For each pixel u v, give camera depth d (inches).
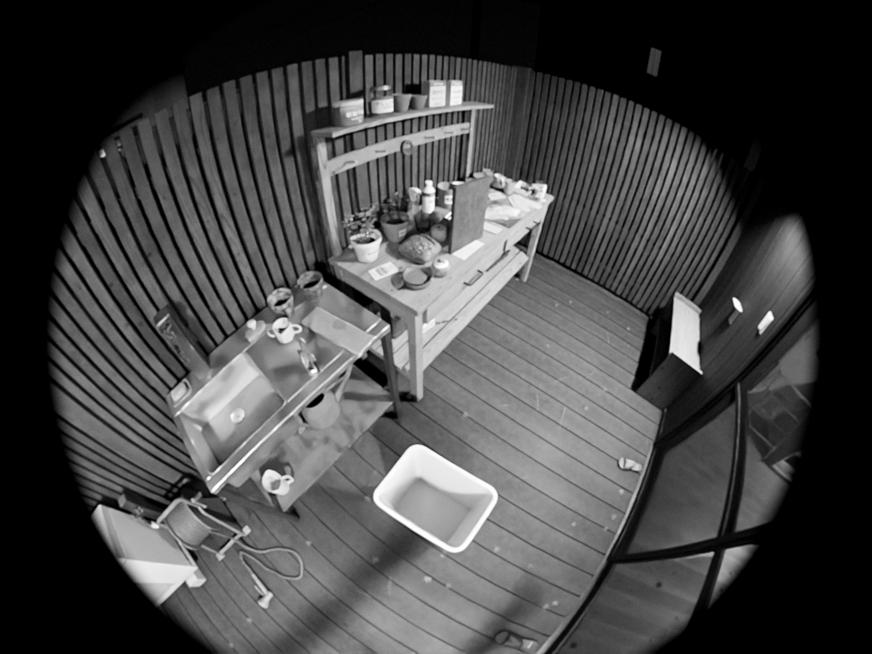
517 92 70.30
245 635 29.27
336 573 44.85
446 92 46.32
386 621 38.57
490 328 86.41
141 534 26.40
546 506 55.40
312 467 51.94
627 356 81.54
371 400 62.02
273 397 43.10
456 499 55.04
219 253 35.42
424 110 43.34
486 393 73.38
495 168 89.12
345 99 36.69
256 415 41.03
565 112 66.89
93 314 19.25
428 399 72.02
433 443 65.05
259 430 33.08
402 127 50.82
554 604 39.99
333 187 46.90
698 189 53.15
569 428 67.26
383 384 74.34
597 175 74.91
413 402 71.39
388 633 36.59
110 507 24.51
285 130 32.76
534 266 105.76
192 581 32.24
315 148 36.87
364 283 50.31
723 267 58.46
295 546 47.44
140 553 22.20
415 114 41.43
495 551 49.52
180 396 33.63
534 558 47.89
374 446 63.99
